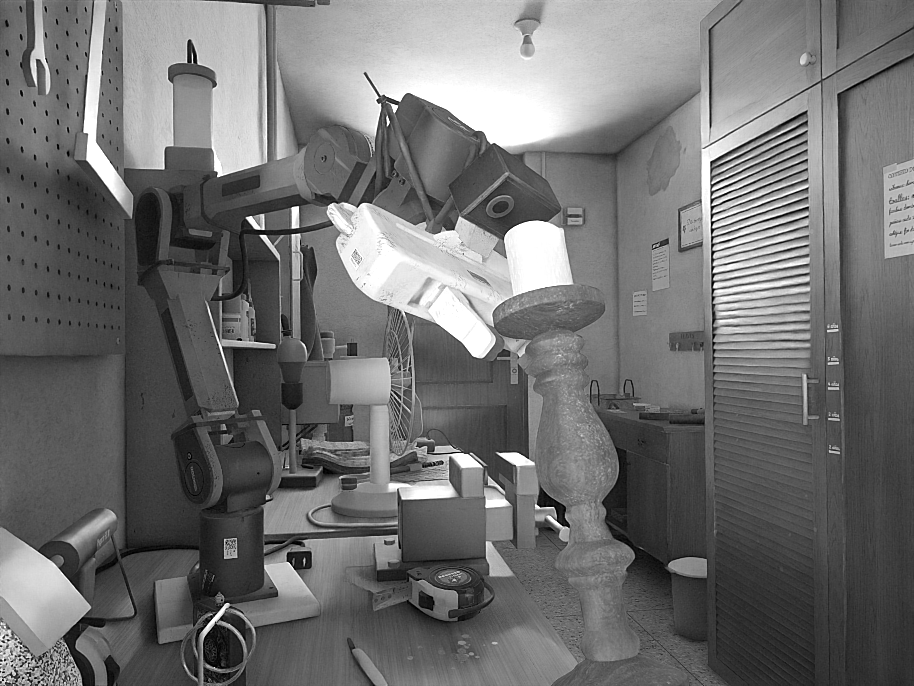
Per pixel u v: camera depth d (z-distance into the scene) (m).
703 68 2.373
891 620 1.579
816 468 1.817
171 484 0.948
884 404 1.593
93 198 0.778
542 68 3.148
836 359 1.738
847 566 1.718
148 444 0.943
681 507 2.914
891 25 1.552
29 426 0.664
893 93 1.558
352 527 1.000
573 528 0.391
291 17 2.642
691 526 2.921
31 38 0.546
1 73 0.574
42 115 0.650
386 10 2.596
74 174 0.725
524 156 4.487
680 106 3.663
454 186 0.470
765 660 2.060
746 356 2.138
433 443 1.727
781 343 1.972
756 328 2.089
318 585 0.753
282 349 1.304
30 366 0.668
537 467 0.401
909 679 1.530
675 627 2.709
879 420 1.609
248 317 1.577
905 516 1.536
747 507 2.149
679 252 3.695
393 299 0.415
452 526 0.793
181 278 0.735
